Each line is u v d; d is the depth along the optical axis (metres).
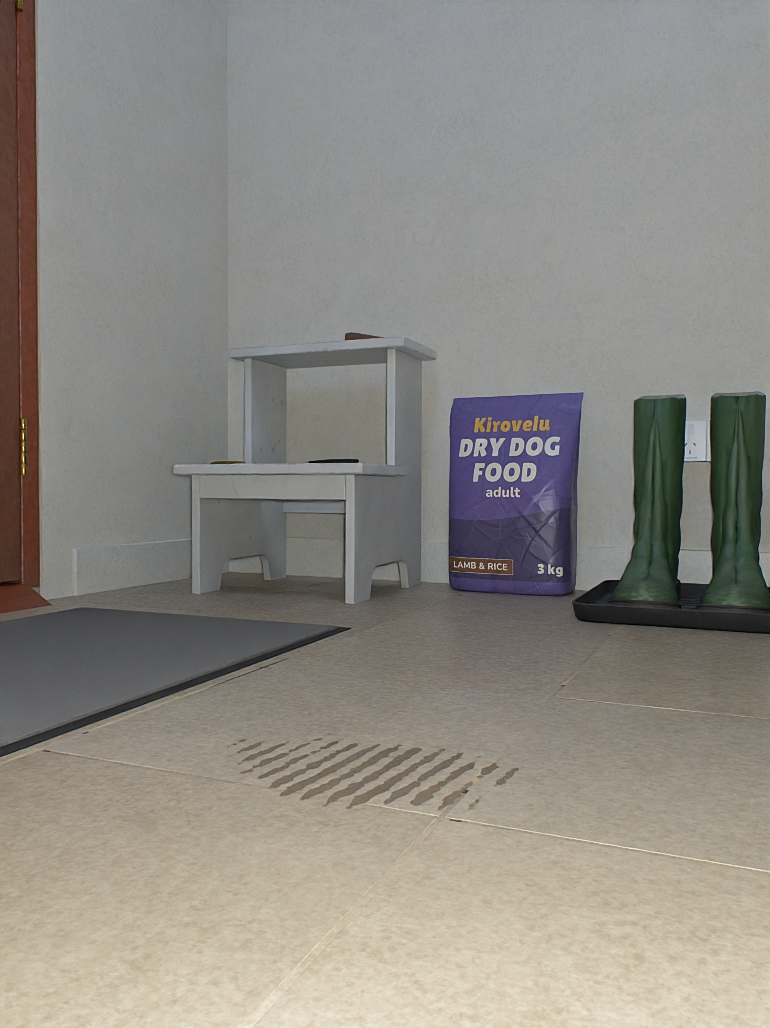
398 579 1.857
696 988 0.341
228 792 0.558
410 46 1.823
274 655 1.012
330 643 1.099
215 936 0.379
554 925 0.390
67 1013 0.323
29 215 1.471
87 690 0.815
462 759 0.629
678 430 1.438
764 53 1.549
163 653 1.000
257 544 1.800
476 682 0.881
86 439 1.600
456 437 1.704
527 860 0.458
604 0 1.659
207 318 1.952
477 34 1.763
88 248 1.596
